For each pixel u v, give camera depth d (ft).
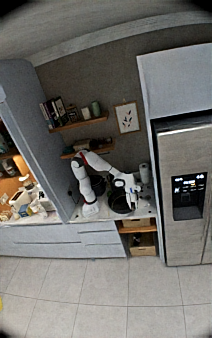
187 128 3.195
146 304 5.593
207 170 3.641
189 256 5.739
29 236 6.891
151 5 2.629
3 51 2.948
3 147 5.748
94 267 7.288
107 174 6.988
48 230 6.434
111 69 4.744
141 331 4.910
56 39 3.566
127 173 4.517
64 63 4.754
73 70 4.852
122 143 6.096
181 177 3.817
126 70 4.719
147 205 5.472
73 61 4.703
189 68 2.857
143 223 5.930
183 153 3.471
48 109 4.941
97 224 5.867
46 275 7.441
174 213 4.736
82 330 5.295
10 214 6.843
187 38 4.038
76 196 6.695
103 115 5.080
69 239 6.635
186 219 4.483
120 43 4.320
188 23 3.782
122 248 6.603
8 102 3.719
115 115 5.466
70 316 5.778
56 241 6.845
